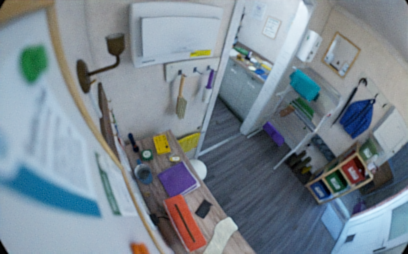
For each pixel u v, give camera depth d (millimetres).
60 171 67
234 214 1425
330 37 1088
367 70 816
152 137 794
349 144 1281
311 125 1318
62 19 101
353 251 582
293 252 1088
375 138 892
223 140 2094
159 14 352
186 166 710
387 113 664
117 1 280
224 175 1740
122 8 310
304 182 1815
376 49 593
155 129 896
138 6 294
